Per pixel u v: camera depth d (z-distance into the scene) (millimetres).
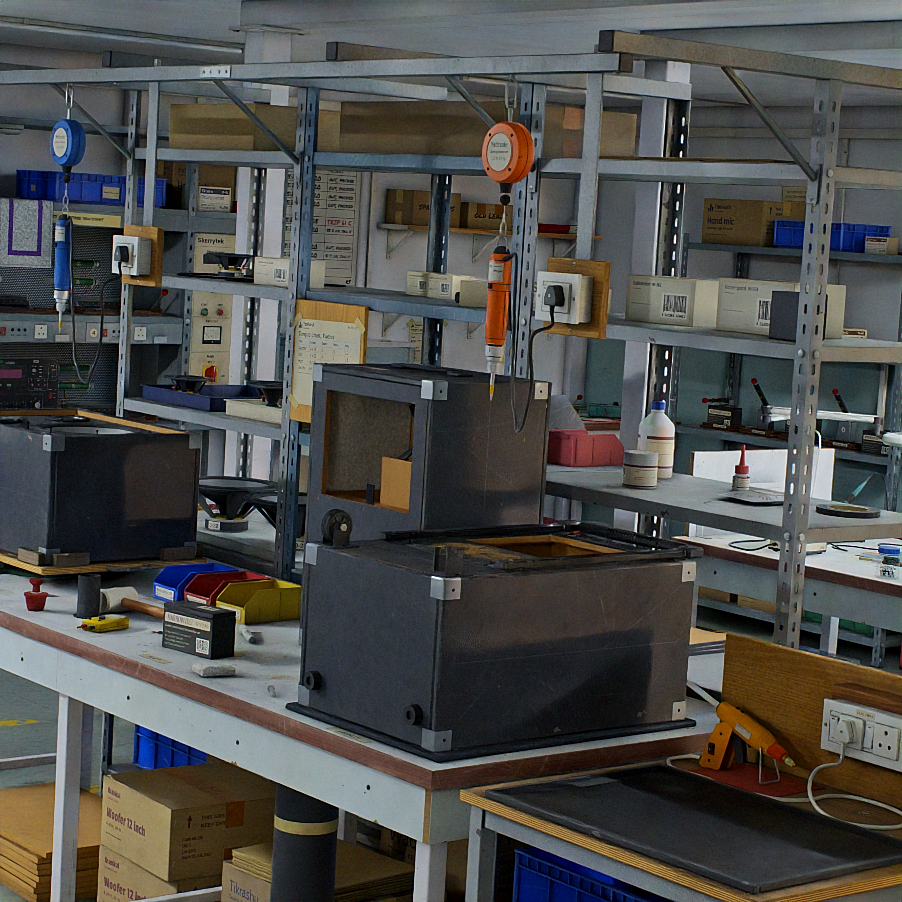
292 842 4479
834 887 3258
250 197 6390
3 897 5458
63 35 8288
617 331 4608
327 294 5408
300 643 4716
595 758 3940
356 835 5267
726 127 10256
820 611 6298
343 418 4699
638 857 3351
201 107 5939
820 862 3379
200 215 8930
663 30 6576
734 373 10226
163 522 5343
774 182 4566
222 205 9069
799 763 3904
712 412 9925
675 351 9979
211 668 4343
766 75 8163
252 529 6209
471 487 4438
